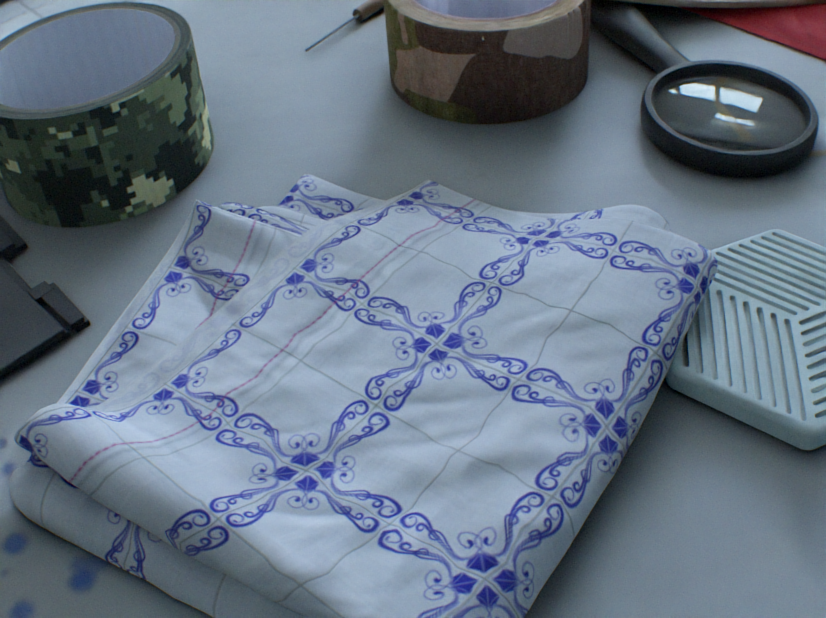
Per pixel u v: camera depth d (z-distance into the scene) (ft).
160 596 1.006
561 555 0.985
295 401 1.118
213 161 1.567
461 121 1.602
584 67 1.636
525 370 1.119
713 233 1.377
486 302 1.215
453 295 1.229
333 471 1.043
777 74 1.592
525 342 1.153
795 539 1.012
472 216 1.386
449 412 1.094
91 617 0.989
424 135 1.585
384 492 1.019
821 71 1.680
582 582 0.995
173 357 1.198
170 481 1.001
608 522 1.046
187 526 0.968
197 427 1.095
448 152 1.547
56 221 1.460
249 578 0.938
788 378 1.124
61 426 1.040
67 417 1.053
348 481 1.032
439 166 1.522
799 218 1.391
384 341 1.179
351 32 1.848
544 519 0.976
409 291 1.239
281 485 1.027
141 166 1.434
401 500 1.008
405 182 1.497
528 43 1.508
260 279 1.283
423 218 1.375
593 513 1.056
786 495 1.054
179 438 1.076
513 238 1.320
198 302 1.269
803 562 0.991
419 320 1.202
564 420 1.057
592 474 1.027
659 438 1.123
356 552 0.951
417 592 0.915
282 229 1.350
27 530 1.071
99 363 1.190
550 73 1.562
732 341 1.172
